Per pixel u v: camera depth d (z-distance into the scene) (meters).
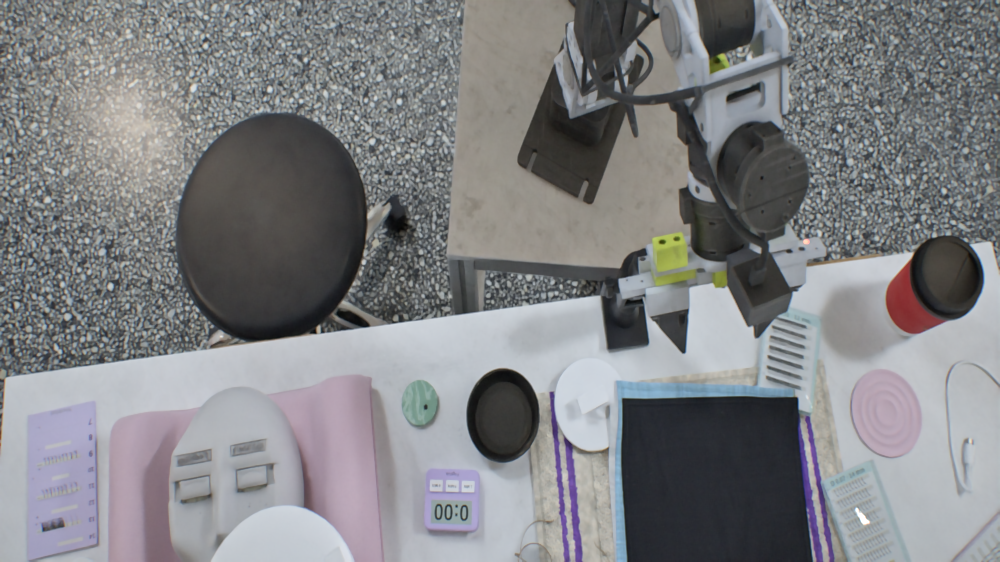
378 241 1.982
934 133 2.056
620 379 1.106
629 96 0.733
